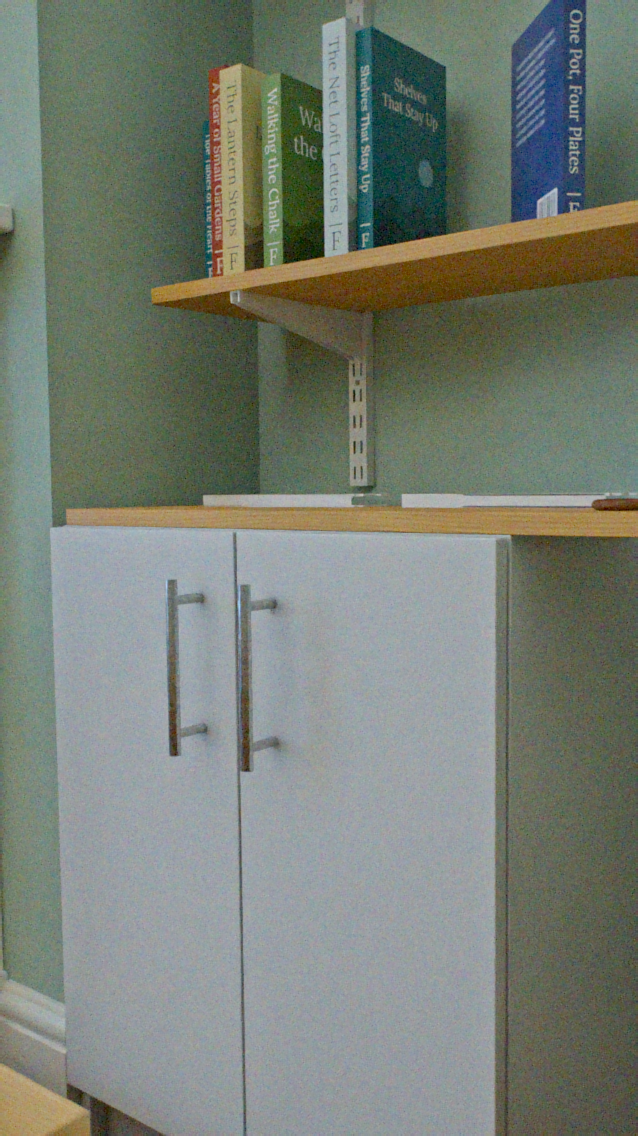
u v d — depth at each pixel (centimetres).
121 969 116.5
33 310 121.5
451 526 88.9
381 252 104.8
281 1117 102.9
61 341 122.0
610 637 100.9
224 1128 108.0
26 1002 129.6
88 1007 120.6
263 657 100.3
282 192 116.4
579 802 97.2
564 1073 97.1
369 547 91.8
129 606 111.7
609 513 80.3
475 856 87.2
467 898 88.0
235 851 104.4
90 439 125.7
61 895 122.4
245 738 96.6
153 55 130.7
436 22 126.4
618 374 115.4
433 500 106.4
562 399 119.7
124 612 112.2
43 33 118.4
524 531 84.7
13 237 122.9
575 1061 98.8
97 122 124.6
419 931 91.2
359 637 93.1
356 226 111.8
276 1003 102.3
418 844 90.7
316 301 124.9
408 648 90.0
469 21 123.7
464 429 127.8
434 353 129.7
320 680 96.2
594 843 100.1
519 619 87.2
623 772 104.6
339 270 108.1
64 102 121.0
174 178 134.2
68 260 122.3
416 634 89.4
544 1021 93.6
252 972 104.0
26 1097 110.3
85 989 120.7
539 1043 93.0
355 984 96.0
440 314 128.8
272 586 99.0
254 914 103.3
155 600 109.1
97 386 126.2
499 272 109.0
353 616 93.4
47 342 120.5
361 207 111.2
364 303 126.7
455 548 86.5
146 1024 114.5
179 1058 111.5
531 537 88.2
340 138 110.4
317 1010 99.1
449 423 129.0
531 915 90.9
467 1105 89.4
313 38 137.8
